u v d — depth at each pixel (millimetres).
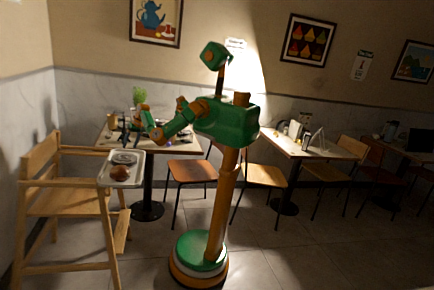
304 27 2286
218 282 1583
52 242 1725
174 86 2214
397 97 2910
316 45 2384
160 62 2106
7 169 1345
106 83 2063
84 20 1858
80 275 1534
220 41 2162
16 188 1449
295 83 2504
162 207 2275
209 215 2290
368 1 2362
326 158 2036
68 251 1682
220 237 1533
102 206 1218
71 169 2270
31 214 1176
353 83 2680
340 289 1746
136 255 1738
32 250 1338
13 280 1231
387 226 2588
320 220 2495
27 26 1501
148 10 1921
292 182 2475
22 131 1486
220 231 1502
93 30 1896
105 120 2177
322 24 2318
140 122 1275
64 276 1513
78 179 1502
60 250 1680
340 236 2305
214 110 1222
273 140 2221
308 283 1749
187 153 1699
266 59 2330
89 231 1876
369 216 2714
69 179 1487
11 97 1353
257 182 2073
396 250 2248
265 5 2140
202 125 1278
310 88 2570
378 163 2458
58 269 1269
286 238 2159
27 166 1082
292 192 2772
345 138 2614
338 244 2193
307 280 1772
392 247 2278
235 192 2743
